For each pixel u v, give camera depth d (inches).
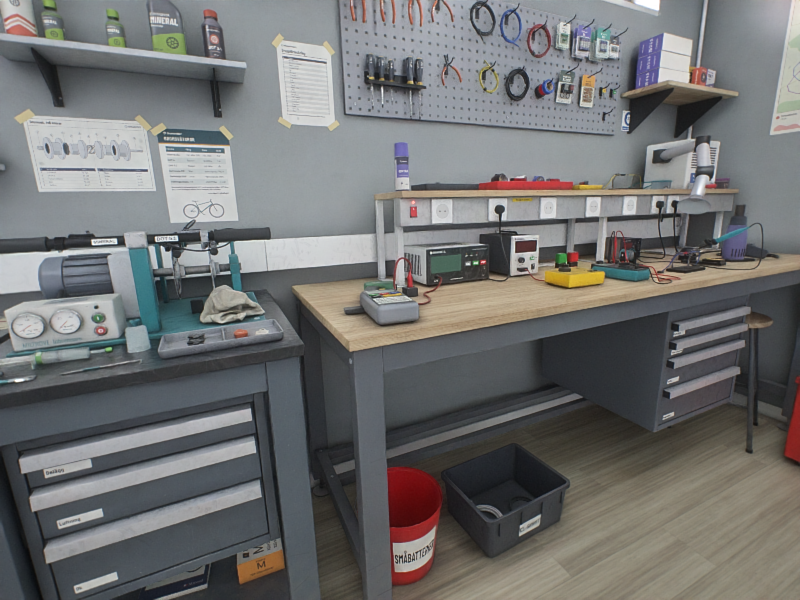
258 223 55.84
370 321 38.95
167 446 31.49
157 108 48.39
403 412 72.62
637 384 61.56
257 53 51.88
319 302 47.62
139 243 33.75
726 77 84.93
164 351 29.93
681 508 60.16
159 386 29.26
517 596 47.30
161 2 43.28
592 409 89.83
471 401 79.25
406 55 59.73
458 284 56.39
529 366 84.46
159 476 30.68
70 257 39.37
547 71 71.35
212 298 38.02
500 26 64.14
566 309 43.98
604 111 79.10
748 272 59.62
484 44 64.97
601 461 71.64
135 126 47.76
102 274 39.01
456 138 66.77
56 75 43.86
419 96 60.66
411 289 48.82
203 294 54.50
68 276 37.89
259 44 51.78
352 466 69.53
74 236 33.20
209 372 30.59
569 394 91.44
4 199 43.98
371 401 35.93
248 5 50.45
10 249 30.48
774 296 81.87
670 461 71.11
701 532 55.70
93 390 27.04
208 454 32.06
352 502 63.26
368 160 60.96
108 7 44.72
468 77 64.84
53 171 45.30
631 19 78.55
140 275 34.28
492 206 57.64
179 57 43.33
